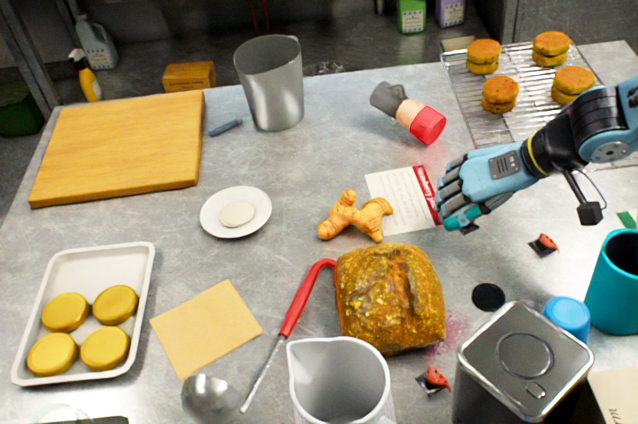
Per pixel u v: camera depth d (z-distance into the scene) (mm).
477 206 862
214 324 866
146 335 869
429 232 951
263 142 1153
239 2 2919
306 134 1157
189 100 1239
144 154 1128
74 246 1009
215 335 853
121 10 2917
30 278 969
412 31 2782
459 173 872
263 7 2867
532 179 817
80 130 1203
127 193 1077
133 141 1160
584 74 1089
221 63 2780
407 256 821
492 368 615
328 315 861
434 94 1205
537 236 924
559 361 613
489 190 836
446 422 734
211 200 1032
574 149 760
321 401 691
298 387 614
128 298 898
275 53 1173
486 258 904
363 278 796
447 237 940
